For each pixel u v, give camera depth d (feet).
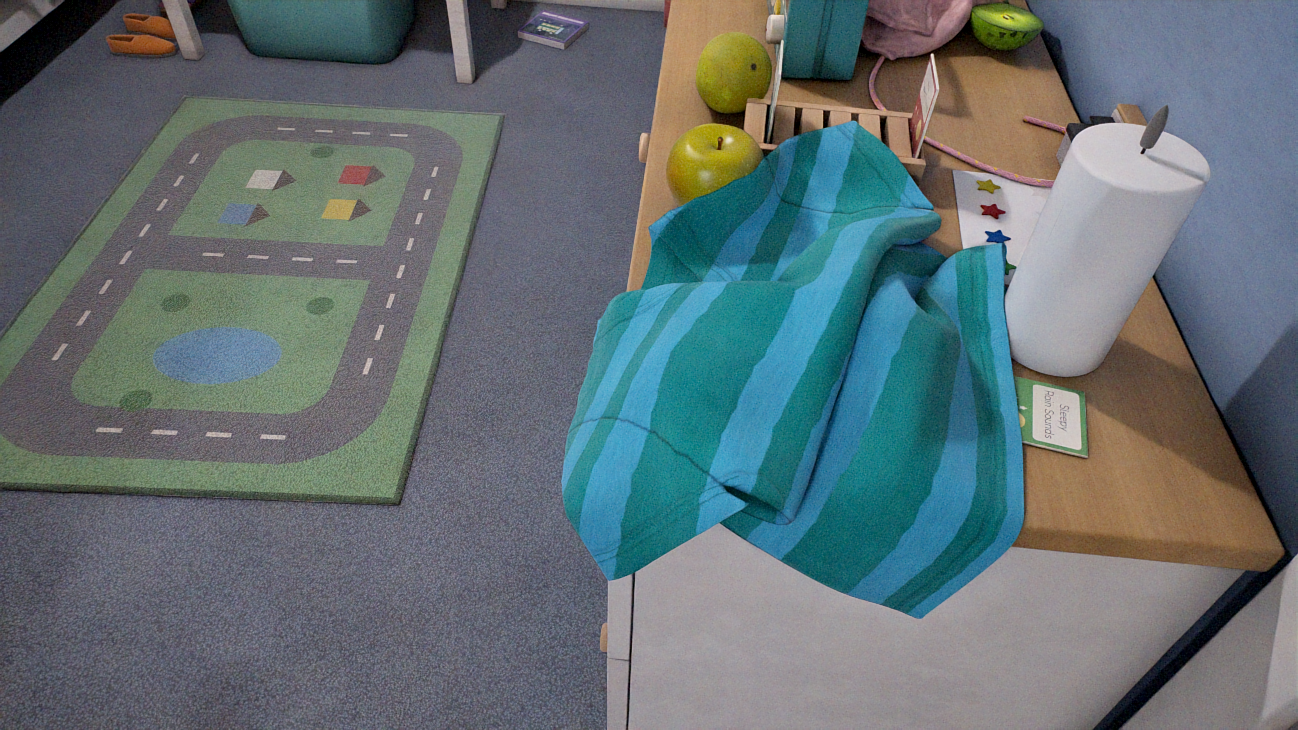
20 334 5.520
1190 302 2.189
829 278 1.835
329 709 4.012
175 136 7.059
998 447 1.823
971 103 2.822
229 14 8.529
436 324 5.709
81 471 4.835
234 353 5.472
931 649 2.163
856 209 2.365
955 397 1.826
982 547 1.730
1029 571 1.892
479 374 5.446
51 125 7.123
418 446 5.047
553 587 4.462
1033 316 1.940
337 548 4.577
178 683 4.076
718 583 2.035
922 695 2.337
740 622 2.152
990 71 2.968
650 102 7.731
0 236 6.175
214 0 8.711
